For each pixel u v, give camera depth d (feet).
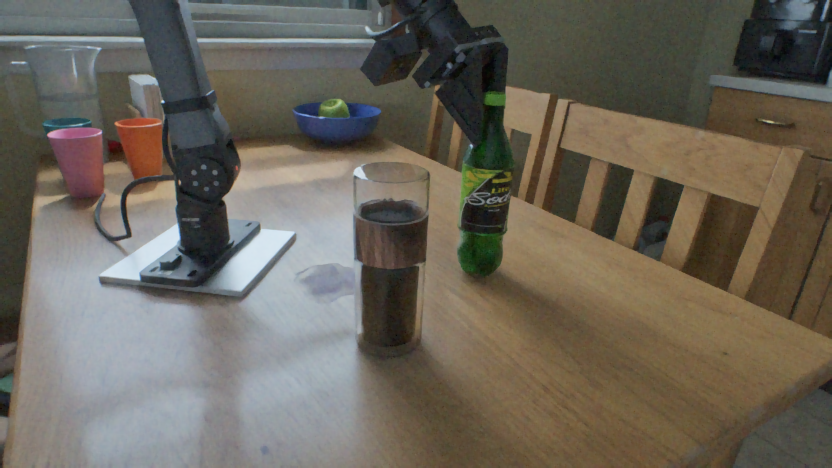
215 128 2.010
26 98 3.555
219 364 1.630
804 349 1.838
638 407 1.529
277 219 2.737
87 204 2.822
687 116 7.593
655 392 1.593
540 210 3.026
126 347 1.690
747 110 5.408
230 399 1.490
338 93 4.717
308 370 1.622
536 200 3.445
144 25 1.839
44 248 2.317
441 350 1.745
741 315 2.034
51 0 3.615
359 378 1.597
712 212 5.933
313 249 2.421
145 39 1.863
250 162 3.682
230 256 2.245
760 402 1.572
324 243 2.487
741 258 2.427
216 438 1.355
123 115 3.892
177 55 1.889
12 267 3.866
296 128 4.627
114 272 2.085
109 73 3.753
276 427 1.399
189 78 1.930
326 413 1.454
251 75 4.268
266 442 1.350
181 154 2.027
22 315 1.839
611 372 1.674
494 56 2.001
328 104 4.408
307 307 1.957
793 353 1.813
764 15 5.294
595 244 2.608
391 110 5.062
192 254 2.187
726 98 5.562
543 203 3.402
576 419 1.473
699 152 2.572
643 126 2.808
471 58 1.835
